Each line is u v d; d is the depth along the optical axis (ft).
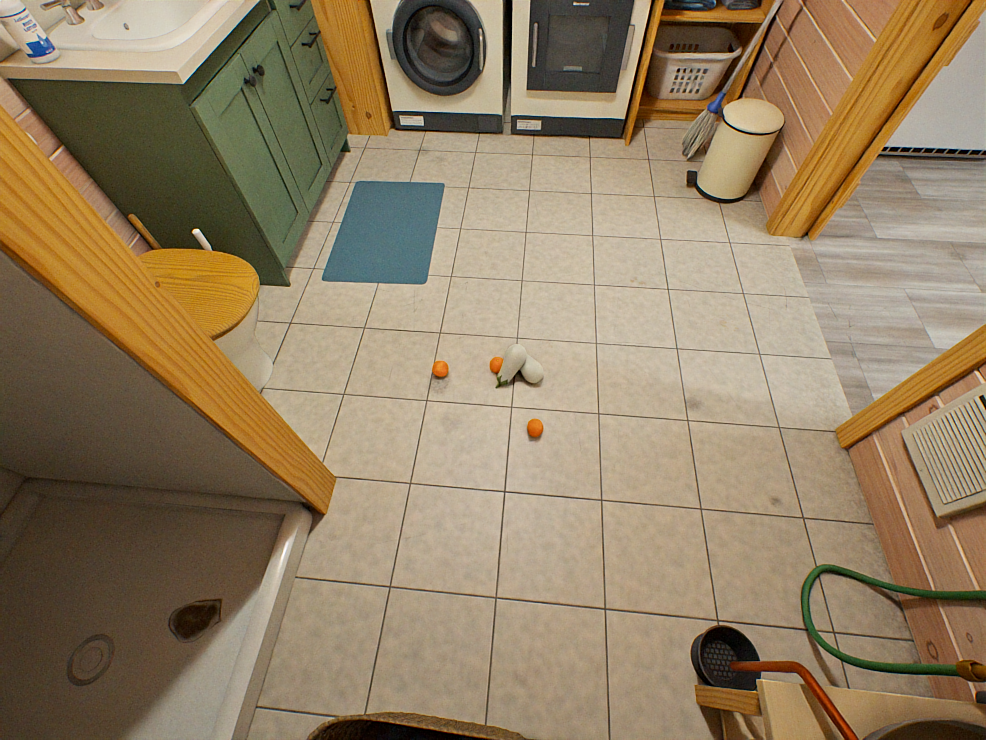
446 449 5.031
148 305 2.290
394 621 4.137
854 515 4.580
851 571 4.246
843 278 6.307
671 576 4.304
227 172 4.892
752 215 7.041
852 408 5.226
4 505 4.435
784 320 5.927
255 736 3.708
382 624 4.126
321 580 4.332
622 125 7.957
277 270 6.114
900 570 4.165
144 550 4.363
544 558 4.407
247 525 4.475
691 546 4.445
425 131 8.438
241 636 3.964
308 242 6.867
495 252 6.689
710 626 4.078
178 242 5.845
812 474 4.815
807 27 6.269
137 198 5.301
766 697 2.684
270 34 5.415
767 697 2.682
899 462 4.259
